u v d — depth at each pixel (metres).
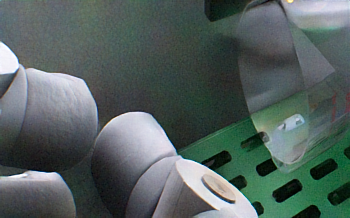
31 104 0.093
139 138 0.110
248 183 0.702
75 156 0.101
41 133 0.095
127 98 0.720
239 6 0.729
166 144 0.111
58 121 0.097
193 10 0.724
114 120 0.114
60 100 0.097
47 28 0.606
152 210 0.101
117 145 0.110
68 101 0.099
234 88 0.842
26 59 0.607
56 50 0.625
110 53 0.672
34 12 0.589
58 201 0.110
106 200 0.110
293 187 0.940
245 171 0.714
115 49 0.674
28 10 0.583
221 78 0.814
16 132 0.091
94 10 0.633
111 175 0.108
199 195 0.096
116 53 0.678
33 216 0.106
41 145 0.095
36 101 0.093
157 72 0.732
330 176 0.733
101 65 0.672
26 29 0.591
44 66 0.624
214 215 0.094
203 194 0.097
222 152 0.730
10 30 0.581
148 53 0.709
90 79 0.671
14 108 0.090
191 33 0.739
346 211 0.701
